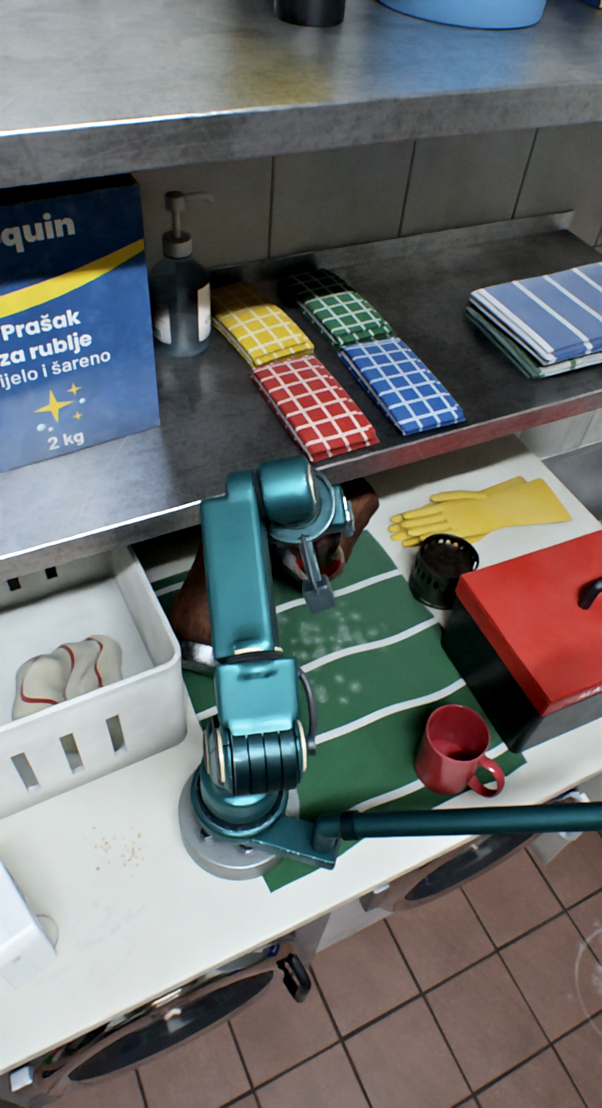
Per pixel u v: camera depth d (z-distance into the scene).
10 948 0.702
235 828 0.808
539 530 1.290
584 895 1.760
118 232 0.602
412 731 1.016
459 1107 1.465
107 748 0.892
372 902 1.289
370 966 1.625
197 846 0.846
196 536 1.221
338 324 0.889
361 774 0.969
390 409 0.795
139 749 0.933
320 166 0.904
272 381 0.804
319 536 0.635
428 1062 1.513
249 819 0.798
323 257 0.993
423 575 1.141
